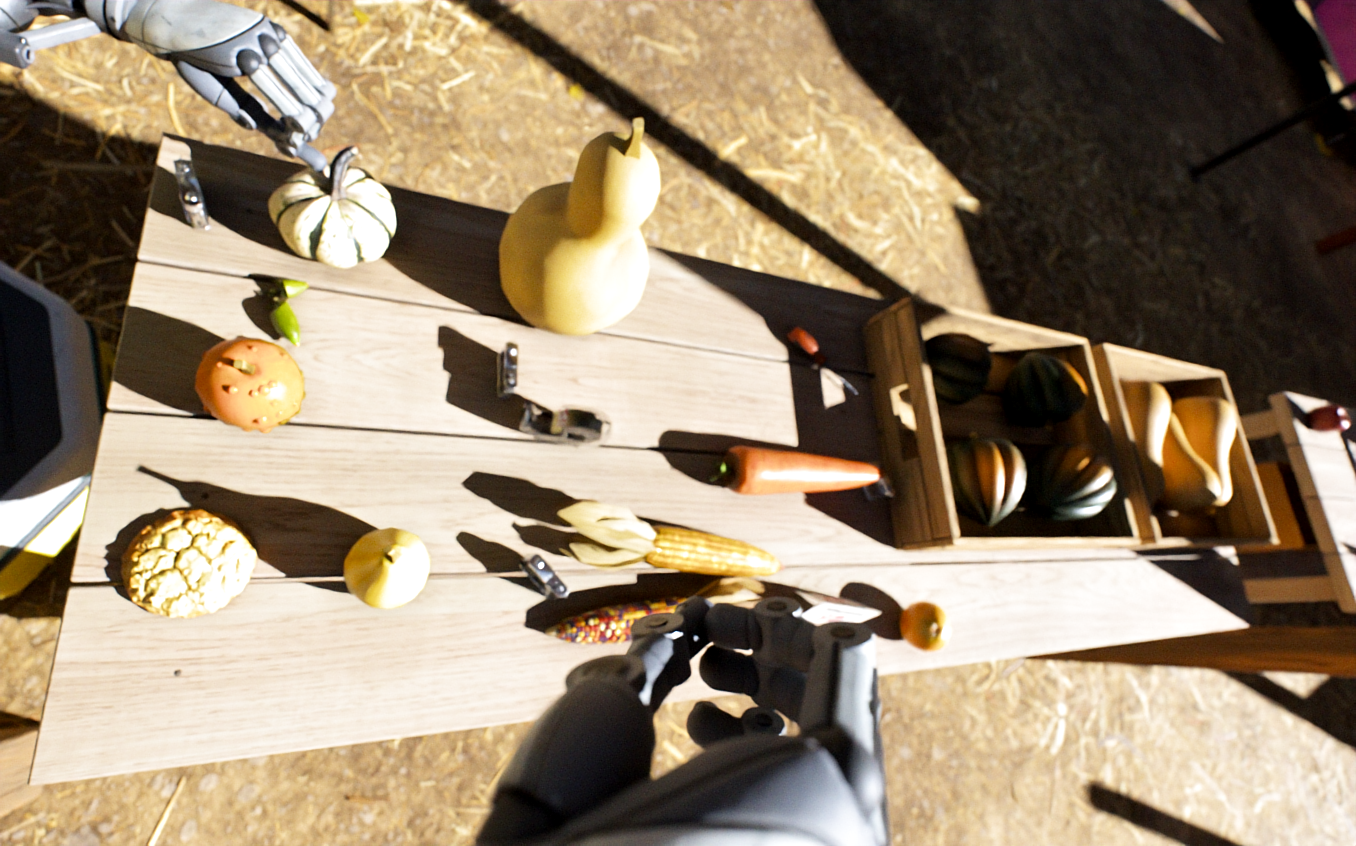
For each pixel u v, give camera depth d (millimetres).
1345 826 2515
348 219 587
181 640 500
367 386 617
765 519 790
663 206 1779
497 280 713
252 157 628
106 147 1188
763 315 885
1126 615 1078
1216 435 1200
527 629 623
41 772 446
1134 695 2135
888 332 918
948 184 2486
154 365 543
